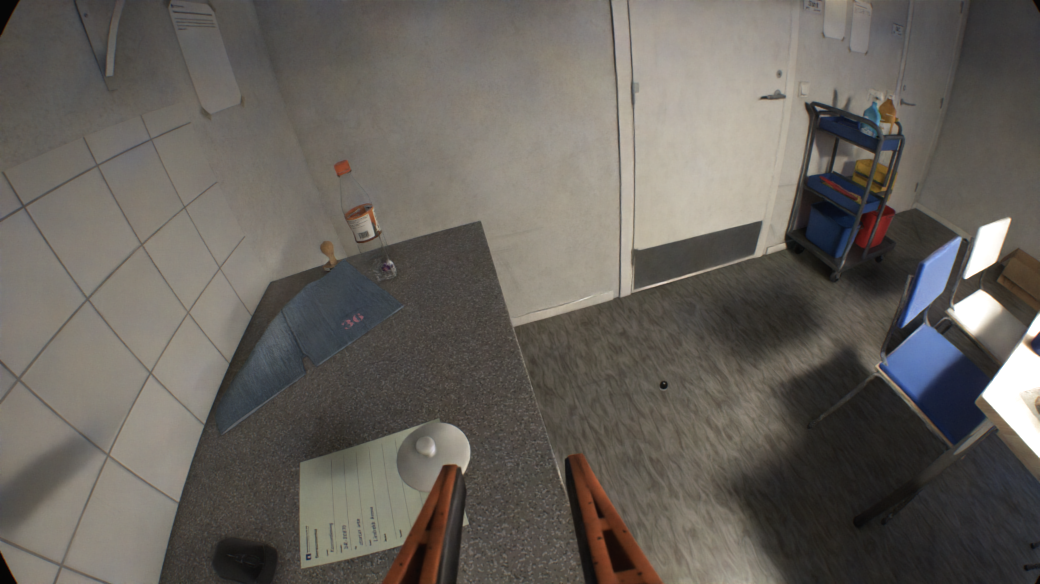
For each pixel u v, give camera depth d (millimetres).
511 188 1438
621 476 1186
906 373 756
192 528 315
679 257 1861
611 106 1312
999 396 375
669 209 1660
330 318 638
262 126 854
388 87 1090
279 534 323
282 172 963
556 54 1149
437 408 457
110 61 289
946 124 1696
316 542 317
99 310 296
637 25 1114
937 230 1953
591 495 75
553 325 1844
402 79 1086
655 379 1491
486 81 1161
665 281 1944
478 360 514
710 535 951
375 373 518
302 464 400
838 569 723
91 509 203
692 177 1578
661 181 1557
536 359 1685
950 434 568
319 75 995
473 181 1382
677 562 909
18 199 176
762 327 1598
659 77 1257
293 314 643
